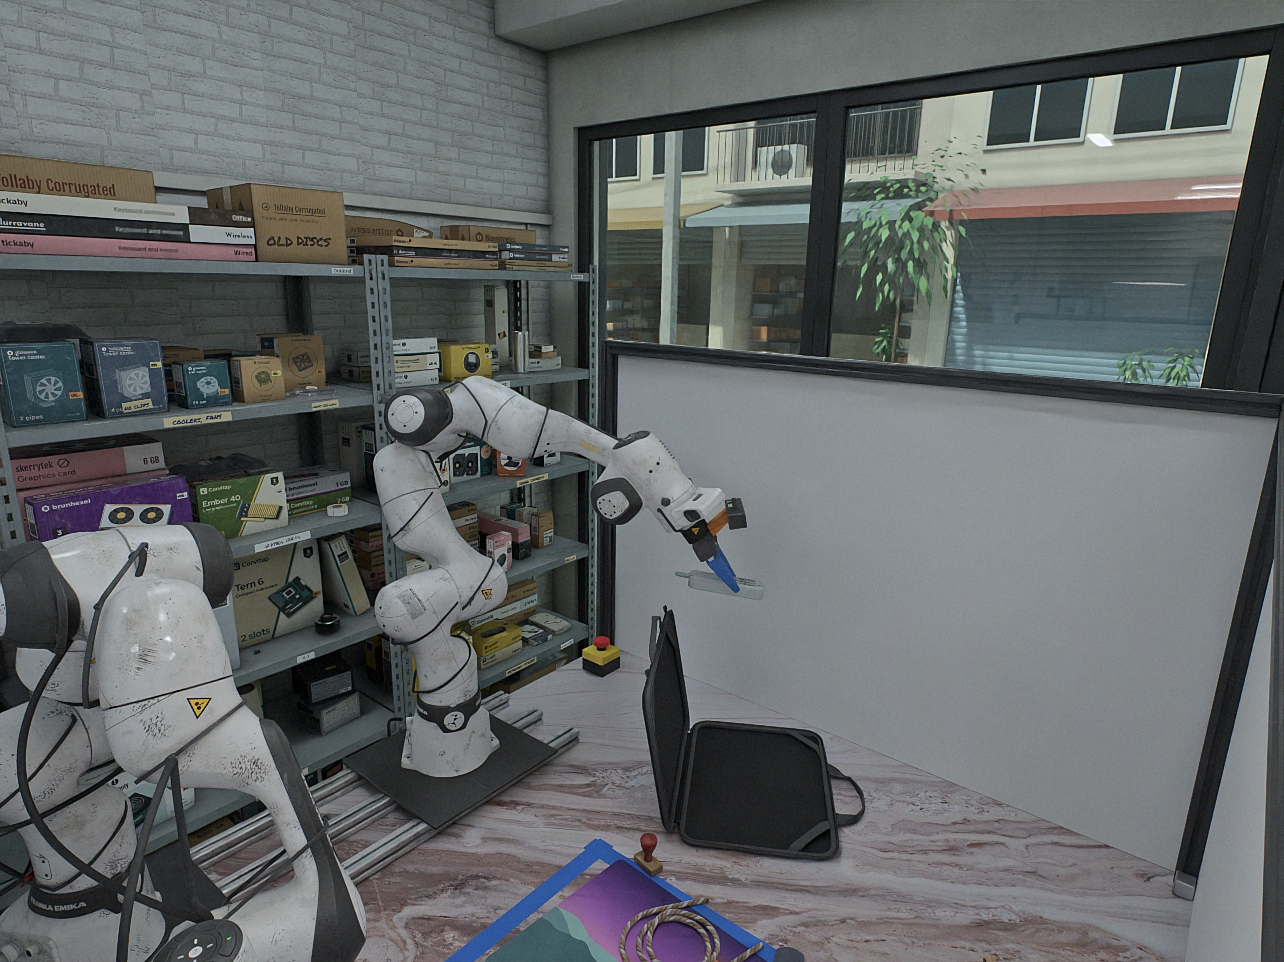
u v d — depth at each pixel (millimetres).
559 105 3027
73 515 1711
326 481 2269
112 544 782
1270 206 1774
